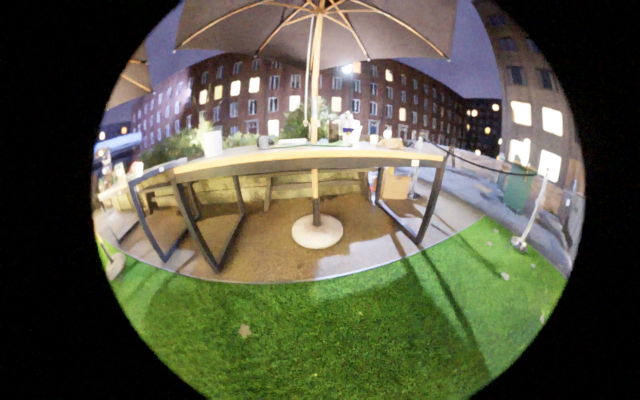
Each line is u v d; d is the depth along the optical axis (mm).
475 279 583
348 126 2811
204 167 436
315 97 796
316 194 1062
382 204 1634
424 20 426
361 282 756
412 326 444
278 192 1768
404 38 788
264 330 413
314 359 315
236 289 593
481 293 465
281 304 580
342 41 1044
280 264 850
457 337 281
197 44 352
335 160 593
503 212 1366
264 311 517
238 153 564
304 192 1865
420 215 1482
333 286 733
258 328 412
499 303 309
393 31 742
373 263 896
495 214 1349
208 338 230
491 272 571
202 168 435
